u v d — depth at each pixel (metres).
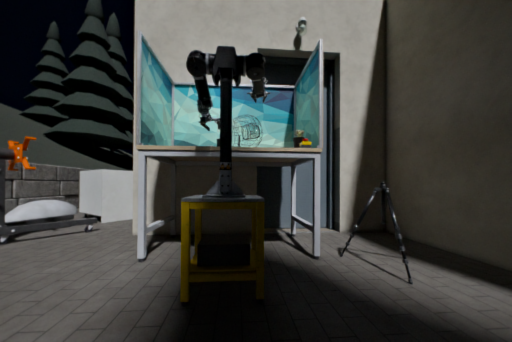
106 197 2.755
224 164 1.022
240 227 2.167
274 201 2.402
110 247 1.672
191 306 0.866
